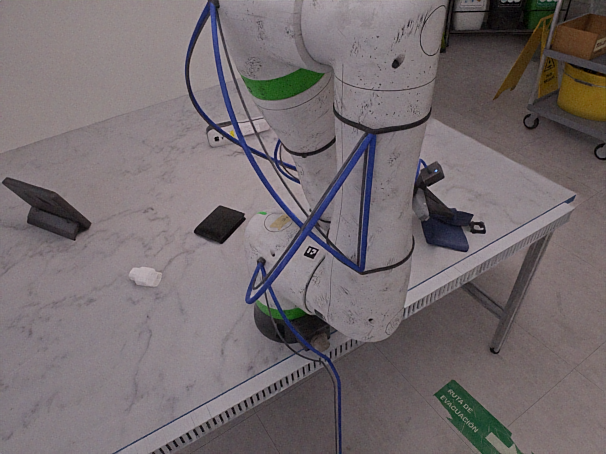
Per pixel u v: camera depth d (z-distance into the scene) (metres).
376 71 0.394
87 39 1.486
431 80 0.415
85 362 0.848
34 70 1.457
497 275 1.870
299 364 0.808
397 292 0.584
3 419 0.771
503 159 1.238
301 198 1.184
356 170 0.475
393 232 0.522
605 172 2.339
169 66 1.680
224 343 0.854
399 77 0.394
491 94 3.139
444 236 1.017
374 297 0.575
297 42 0.431
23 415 0.774
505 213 1.065
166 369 0.821
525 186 1.138
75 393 0.799
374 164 0.459
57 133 1.608
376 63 0.389
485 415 1.427
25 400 0.796
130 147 1.486
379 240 0.524
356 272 0.556
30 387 0.816
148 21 1.552
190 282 0.986
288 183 1.242
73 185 1.338
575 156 2.475
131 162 1.410
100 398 0.787
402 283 0.581
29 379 0.830
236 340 0.857
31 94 1.492
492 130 2.764
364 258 0.521
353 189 0.495
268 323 0.833
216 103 1.689
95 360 0.850
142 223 1.164
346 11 0.382
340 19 0.389
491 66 3.509
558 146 2.565
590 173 2.344
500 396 1.470
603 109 2.405
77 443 0.727
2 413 0.780
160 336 0.880
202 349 0.848
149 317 0.920
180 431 0.732
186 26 1.628
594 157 2.452
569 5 3.497
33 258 1.096
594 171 2.355
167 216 1.177
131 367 0.831
